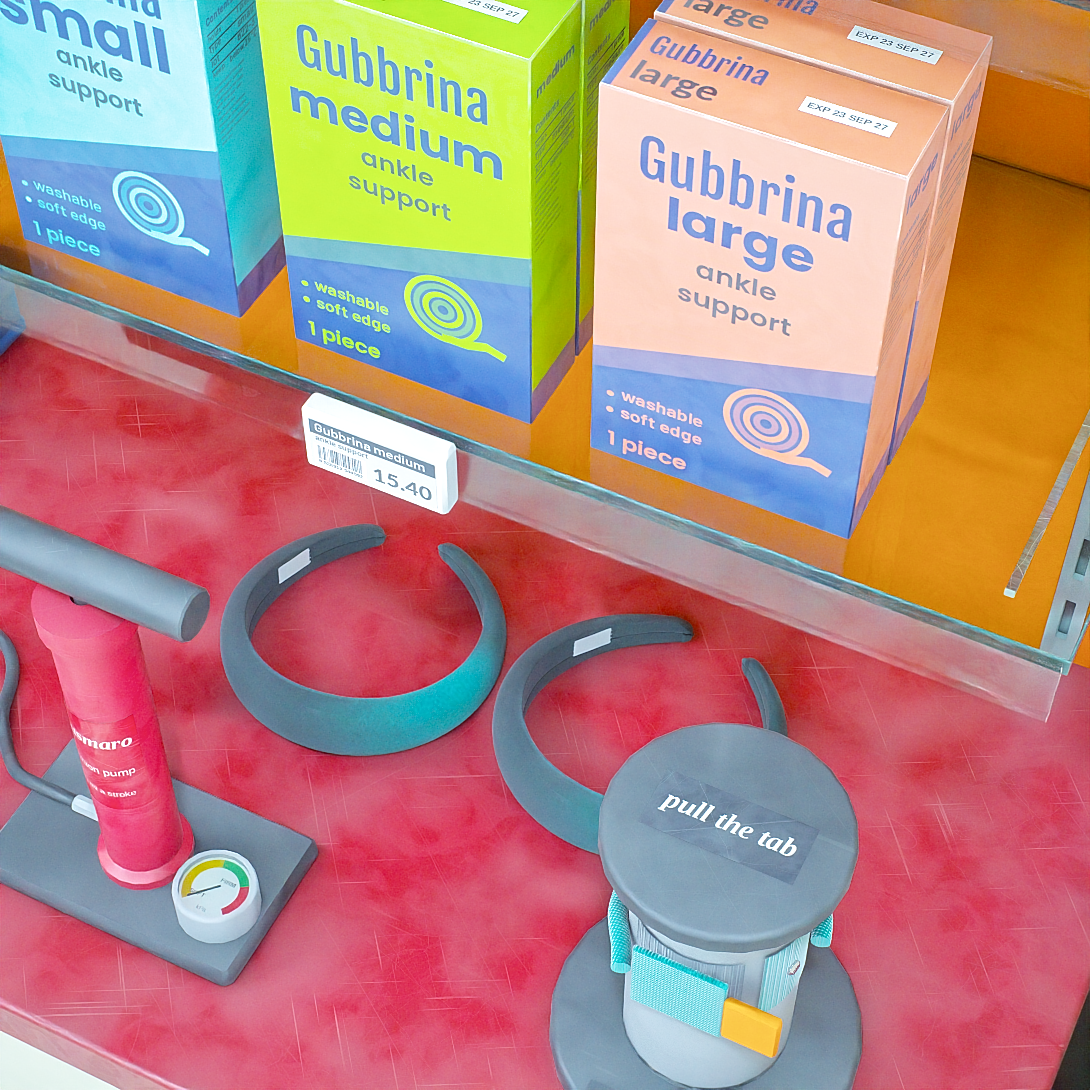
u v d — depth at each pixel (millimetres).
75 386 1348
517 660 1182
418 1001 1081
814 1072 1041
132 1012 1076
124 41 839
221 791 1159
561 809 1115
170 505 1287
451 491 896
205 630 1228
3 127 911
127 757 1026
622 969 969
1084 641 1197
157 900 1101
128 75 852
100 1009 1077
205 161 867
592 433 875
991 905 1116
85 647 955
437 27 763
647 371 834
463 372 885
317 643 1222
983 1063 1060
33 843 1122
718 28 763
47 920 1109
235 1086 1051
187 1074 1055
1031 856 1135
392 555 1263
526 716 1190
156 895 1102
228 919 1072
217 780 1164
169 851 1098
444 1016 1075
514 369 869
